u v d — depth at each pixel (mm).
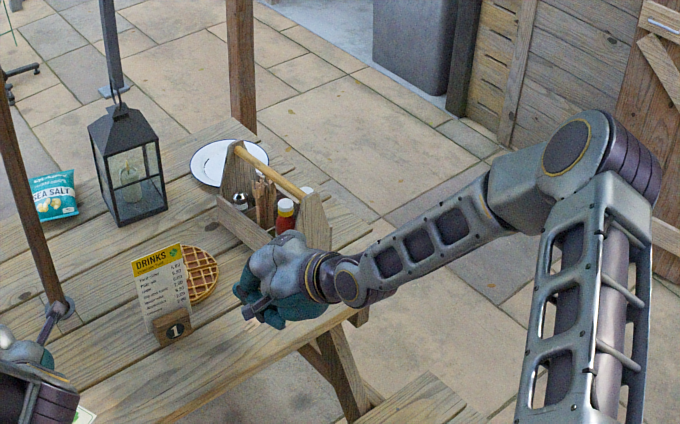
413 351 2322
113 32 3218
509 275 2598
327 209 1709
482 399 2179
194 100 3398
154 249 1582
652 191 677
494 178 818
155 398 1282
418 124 3306
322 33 3954
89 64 3653
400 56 3535
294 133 3217
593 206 629
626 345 2349
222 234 1629
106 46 3259
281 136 3197
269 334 1417
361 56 3769
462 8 3037
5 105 1088
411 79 3549
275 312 1239
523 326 2419
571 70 2718
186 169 1804
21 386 580
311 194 1437
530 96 2947
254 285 1221
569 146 690
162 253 1269
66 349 1351
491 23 2998
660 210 2444
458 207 865
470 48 3116
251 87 2421
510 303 2493
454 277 2584
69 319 1412
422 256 944
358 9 4212
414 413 1631
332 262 1097
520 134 3086
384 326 2398
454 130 3284
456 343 2351
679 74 2122
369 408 1692
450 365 2281
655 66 2160
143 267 1260
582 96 2729
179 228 1638
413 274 947
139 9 4172
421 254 943
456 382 2230
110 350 1360
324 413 2127
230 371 1342
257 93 3458
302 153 3108
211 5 4209
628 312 632
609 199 631
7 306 1423
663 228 2450
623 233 644
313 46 3838
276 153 1868
